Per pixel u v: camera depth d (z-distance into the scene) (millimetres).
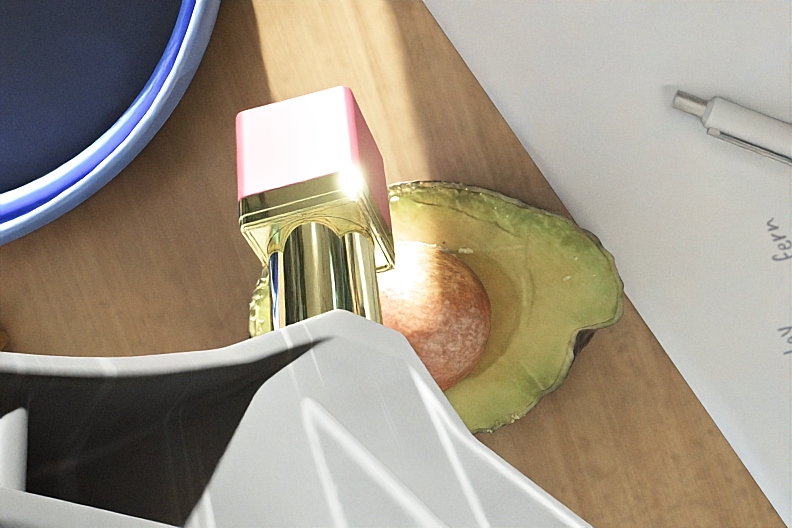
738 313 308
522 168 302
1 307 301
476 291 261
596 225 304
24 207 289
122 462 96
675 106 296
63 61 292
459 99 300
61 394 83
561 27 298
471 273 265
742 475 313
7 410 76
